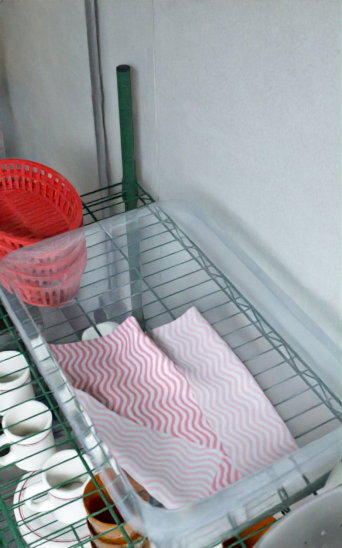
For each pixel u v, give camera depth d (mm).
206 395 973
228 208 1146
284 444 911
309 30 827
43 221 1135
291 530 675
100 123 1469
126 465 885
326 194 904
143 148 1368
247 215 1099
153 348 1003
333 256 934
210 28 1017
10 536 1939
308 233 968
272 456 901
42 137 1951
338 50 795
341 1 763
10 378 1424
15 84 2025
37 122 1948
